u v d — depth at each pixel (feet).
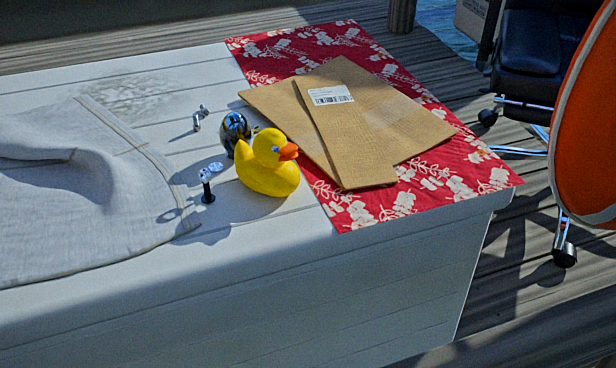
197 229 2.156
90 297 1.907
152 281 1.966
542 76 3.774
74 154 2.336
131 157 2.471
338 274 2.347
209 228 2.161
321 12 8.350
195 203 2.271
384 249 2.370
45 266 1.973
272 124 2.723
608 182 2.301
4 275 1.940
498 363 1.733
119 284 1.943
